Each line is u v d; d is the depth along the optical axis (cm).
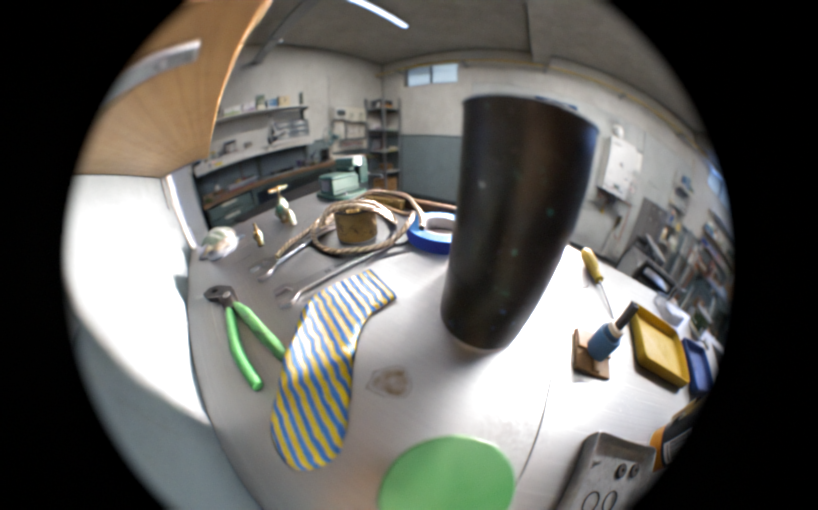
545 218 8.2
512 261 10.5
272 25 56.6
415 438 10.4
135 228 7.7
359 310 20.2
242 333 17.3
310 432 9.7
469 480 5.1
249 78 102.4
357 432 10.8
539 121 5.8
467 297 14.2
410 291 23.8
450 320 17.3
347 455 9.1
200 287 23.3
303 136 184.5
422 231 31.9
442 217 37.2
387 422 11.6
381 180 327.0
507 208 9.2
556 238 8.8
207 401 9.4
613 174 111.0
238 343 14.8
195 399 8.2
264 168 179.4
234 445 7.2
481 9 55.6
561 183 6.9
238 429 8.6
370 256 29.9
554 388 11.7
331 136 206.7
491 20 69.0
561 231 8.5
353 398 13.2
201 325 16.9
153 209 14.0
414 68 201.5
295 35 90.5
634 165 90.8
